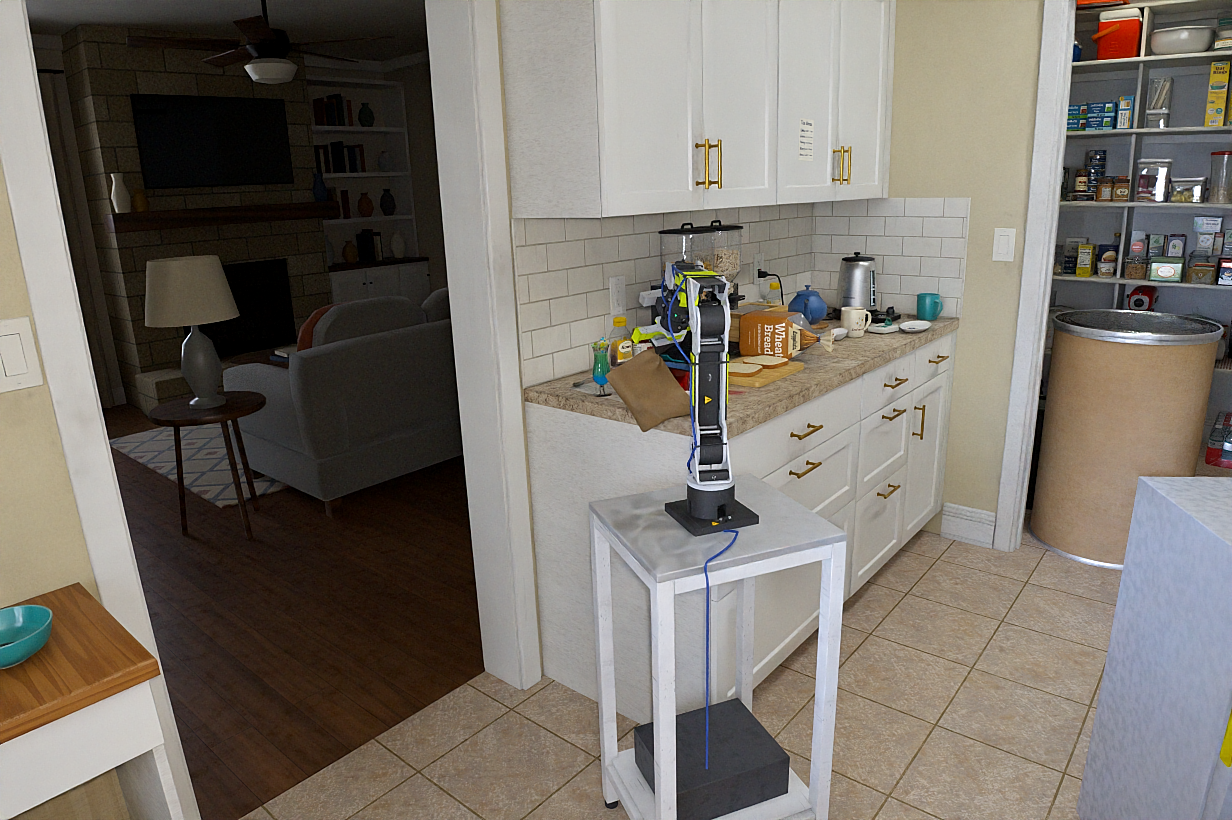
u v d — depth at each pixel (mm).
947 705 2173
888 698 2216
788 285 3192
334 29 5585
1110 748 1600
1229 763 1190
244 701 2294
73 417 1302
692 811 1593
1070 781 1860
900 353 2537
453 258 2053
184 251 5595
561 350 2225
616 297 2362
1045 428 3065
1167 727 1384
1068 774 1885
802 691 2267
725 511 1521
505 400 2076
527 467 2202
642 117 1865
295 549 3306
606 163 1782
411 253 7402
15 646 1068
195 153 5485
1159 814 1394
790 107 2386
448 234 2043
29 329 1241
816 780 1621
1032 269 2755
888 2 2802
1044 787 1848
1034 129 2646
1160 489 1450
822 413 2162
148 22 4972
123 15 4735
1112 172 4196
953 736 2046
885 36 2822
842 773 1937
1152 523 1463
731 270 2448
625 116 1818
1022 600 2697
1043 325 2829
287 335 6491
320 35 5762
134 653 1130
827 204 3210
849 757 1991
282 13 5002
